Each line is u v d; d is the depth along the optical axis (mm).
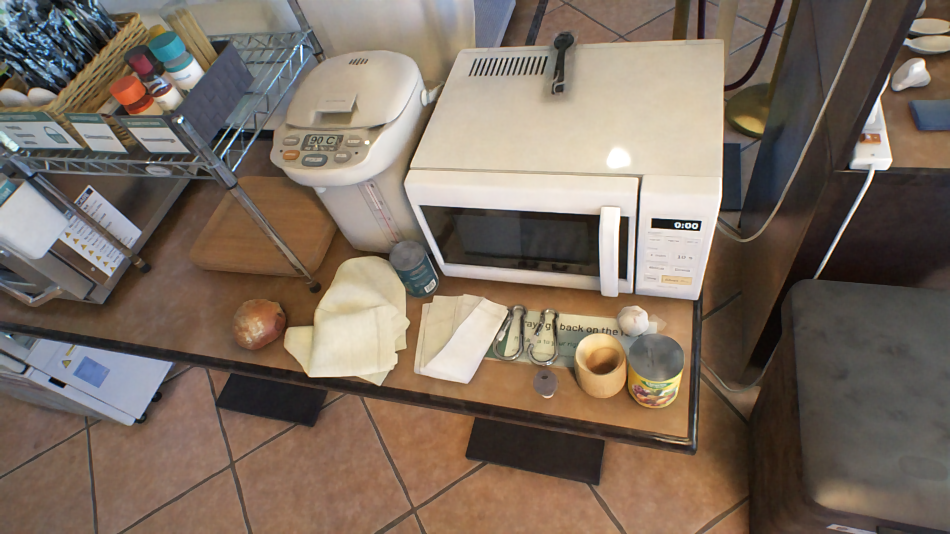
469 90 931
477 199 815
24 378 1509
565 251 898
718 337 1627
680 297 900
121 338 1139
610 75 877
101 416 1775
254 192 1278
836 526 929
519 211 822
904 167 832
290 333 1026
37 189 1037
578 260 910
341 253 1149
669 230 765
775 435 1105
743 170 1966
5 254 1004
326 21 1225
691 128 773
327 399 1779
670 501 1402
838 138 841
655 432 809
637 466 1467
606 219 754
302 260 1120
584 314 946
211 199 1343
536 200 784
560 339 928
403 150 892
